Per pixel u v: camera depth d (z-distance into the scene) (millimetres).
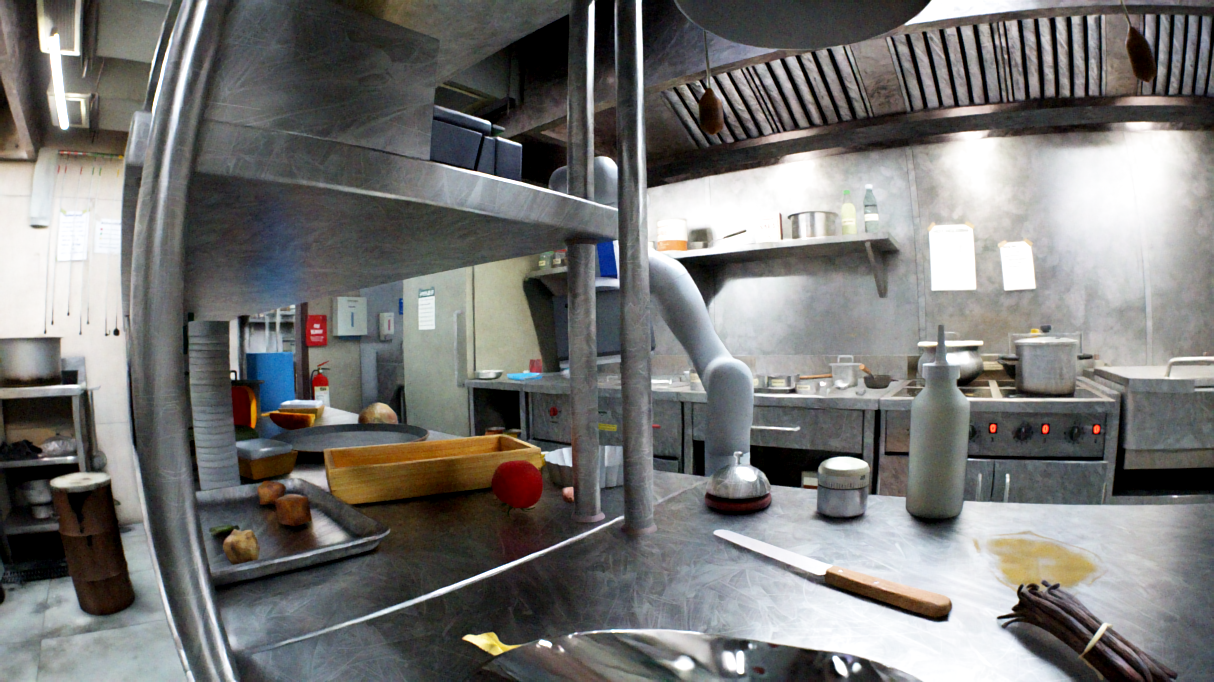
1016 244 1946
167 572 200
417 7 599
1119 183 1617
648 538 542
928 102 2061
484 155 596
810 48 355
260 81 286
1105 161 1648
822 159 2489
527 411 2658
